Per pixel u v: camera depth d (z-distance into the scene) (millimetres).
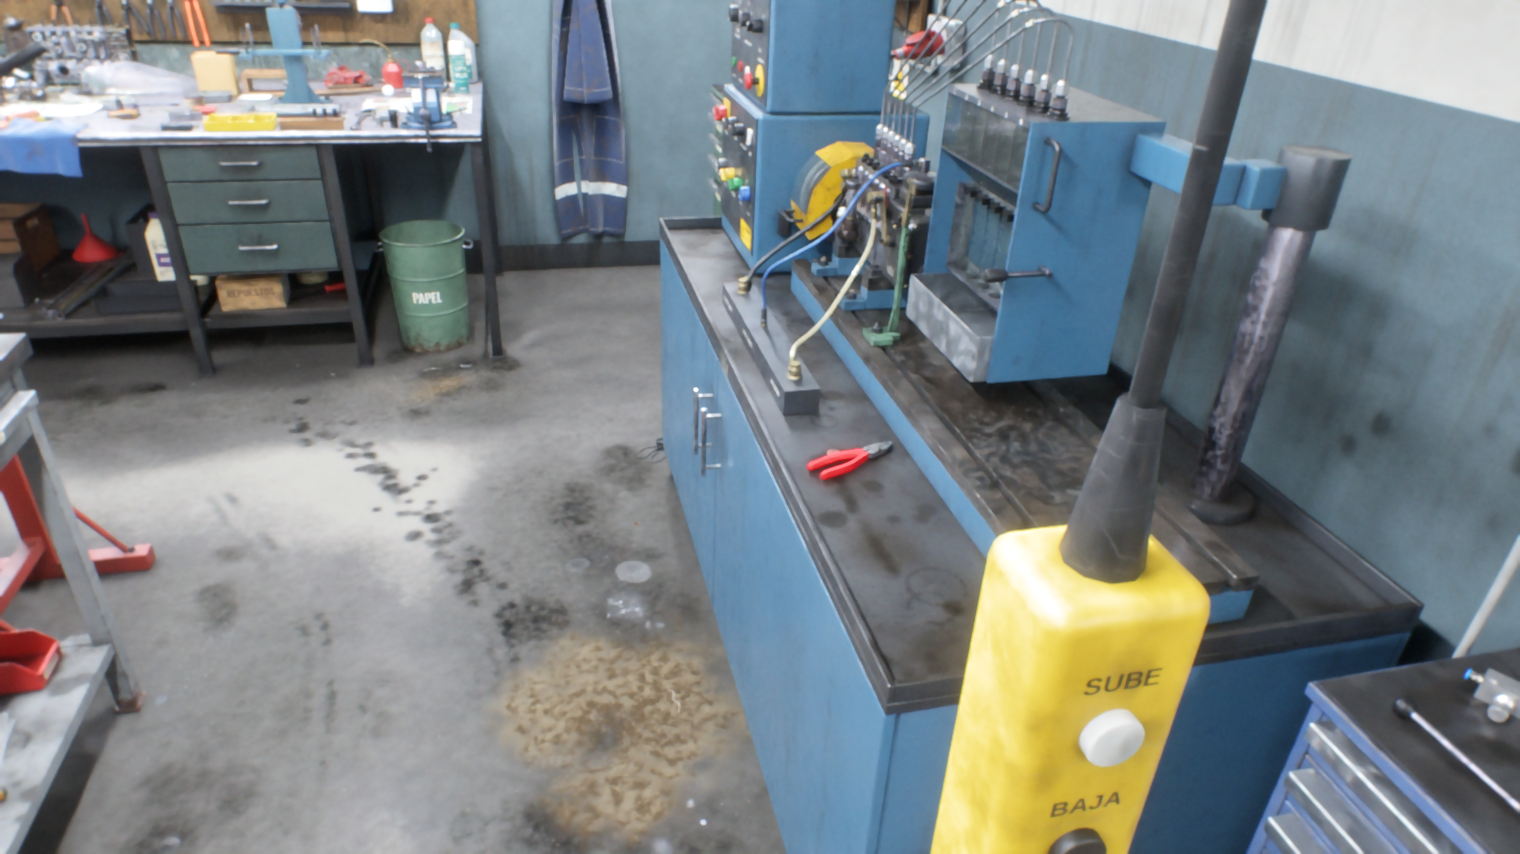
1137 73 2099
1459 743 1050
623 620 2513
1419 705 1098
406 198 4437
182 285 3439
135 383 3536
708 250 2618
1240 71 205
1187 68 1943
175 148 3221
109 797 1971
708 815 1995
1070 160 1480
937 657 1250
